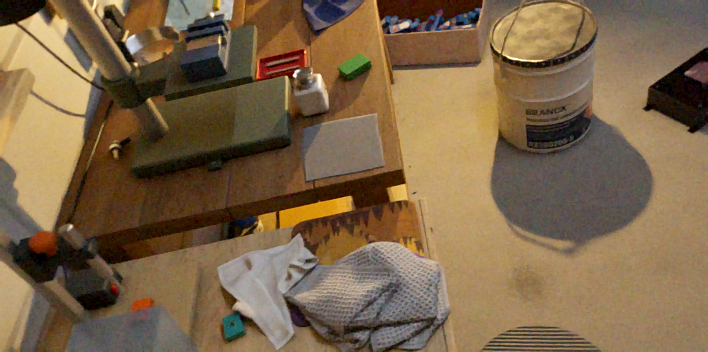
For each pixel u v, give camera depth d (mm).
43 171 1236
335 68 1380
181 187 1230
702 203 2028
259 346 1015
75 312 1047
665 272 1898
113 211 1225
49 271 963
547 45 2068
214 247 1176
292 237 1146
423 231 1095
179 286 1103
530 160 2292
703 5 2640
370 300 971
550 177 2220
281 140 1230
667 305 1832
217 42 1168
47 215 1219
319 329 993
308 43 1467
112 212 1224
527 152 2321
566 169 2229
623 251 1970
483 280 2003
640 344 1774
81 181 1296
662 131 2252
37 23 1335
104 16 1520
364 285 995
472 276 2021
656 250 1951
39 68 1302
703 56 2326
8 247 932
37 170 1220
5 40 1223
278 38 1507
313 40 1470
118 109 1448
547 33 2108
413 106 2627
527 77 2075
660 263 1920
